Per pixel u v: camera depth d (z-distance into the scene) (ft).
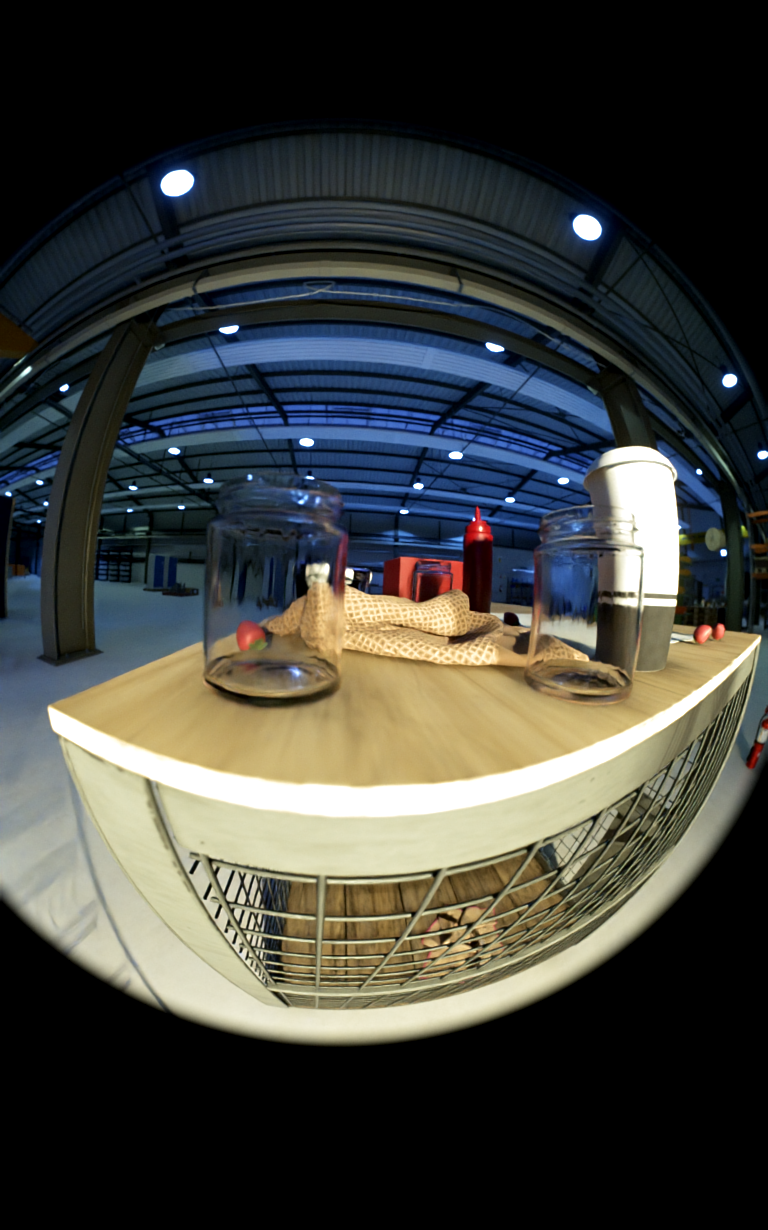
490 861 0.230
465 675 0.516
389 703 0.389
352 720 0.333
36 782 1.714
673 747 0.208
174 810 0.212
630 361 5.630
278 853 0.212
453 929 0.228
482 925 0.852
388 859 0.211
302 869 0.211
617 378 6.663
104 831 0.196
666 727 0.209
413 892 1.454
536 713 0.312
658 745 0.209
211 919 0.201
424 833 0.211
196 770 0.197
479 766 0.216
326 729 0.306
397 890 1.504
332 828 0.212
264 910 0.232
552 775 0.195
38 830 1.007
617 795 0.209
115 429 8.237
